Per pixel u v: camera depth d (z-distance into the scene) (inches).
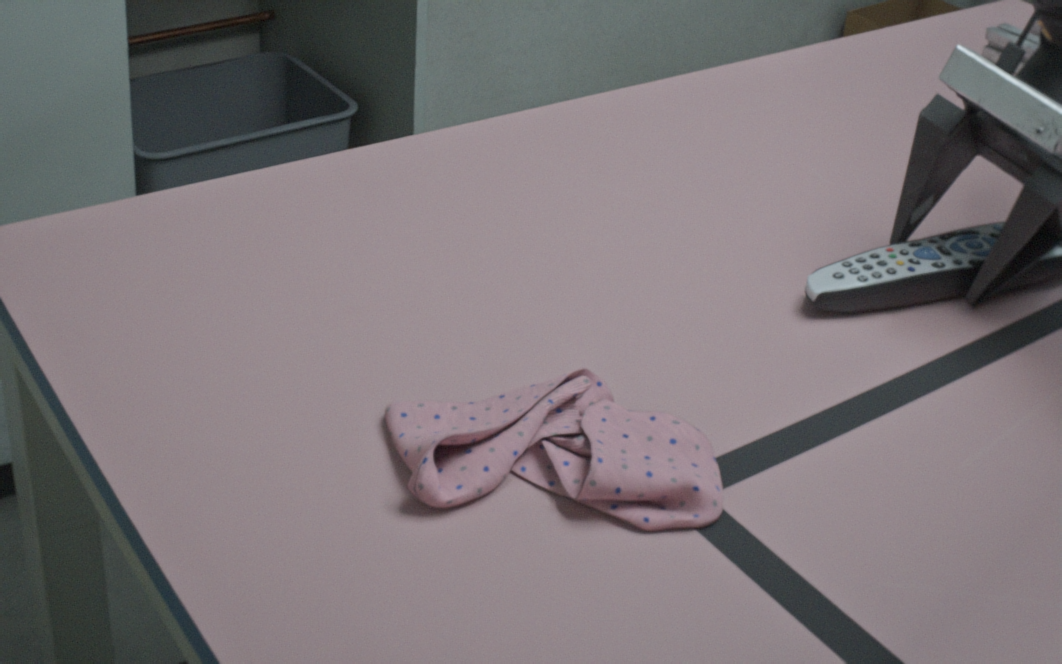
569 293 36.90
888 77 50.59
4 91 65.41
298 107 88.18
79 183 69.12
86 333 34.36
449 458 29.94
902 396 32.92
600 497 28.56
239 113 88.98
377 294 36.56
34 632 65.69
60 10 65.59
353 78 85.04
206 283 36.71
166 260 37.66
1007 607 26.36
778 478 30.15
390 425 31.00
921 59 52.25
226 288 36.54
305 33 89.34
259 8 94.55
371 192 41.57
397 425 30.86
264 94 89.55
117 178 70.18
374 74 82.78
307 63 89.86
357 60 84.22
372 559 27.57
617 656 25.32
